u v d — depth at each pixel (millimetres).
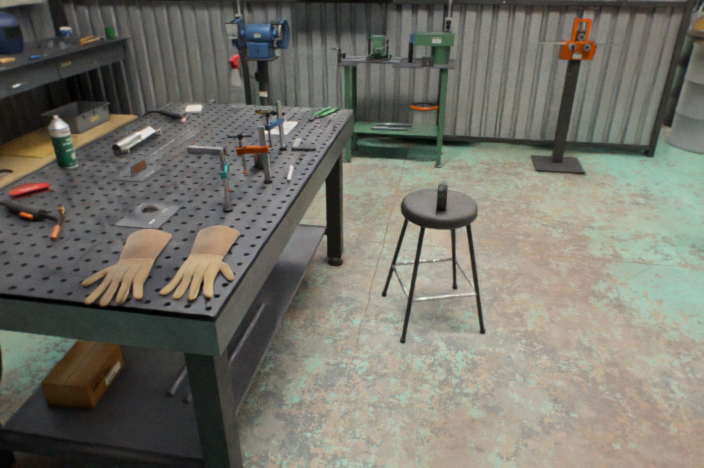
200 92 5141
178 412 1789
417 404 2121
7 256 1438
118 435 1705
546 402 2129
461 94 4726
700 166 4461
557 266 3049
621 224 3516
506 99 4679
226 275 1331
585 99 4566
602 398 2147
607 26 4289
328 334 2511
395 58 4402
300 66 4861
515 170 4389
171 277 1343
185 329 1233
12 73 3642
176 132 2432
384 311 2671
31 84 3825
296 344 2448
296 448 1934
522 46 4484
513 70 4562
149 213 1666
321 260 3115
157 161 2090
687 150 4804
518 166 4471
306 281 2916
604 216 3623
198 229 1575
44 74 3940
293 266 2620
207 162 2079
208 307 1234
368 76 4818
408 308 2404
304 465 1870
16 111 4710
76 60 4265
